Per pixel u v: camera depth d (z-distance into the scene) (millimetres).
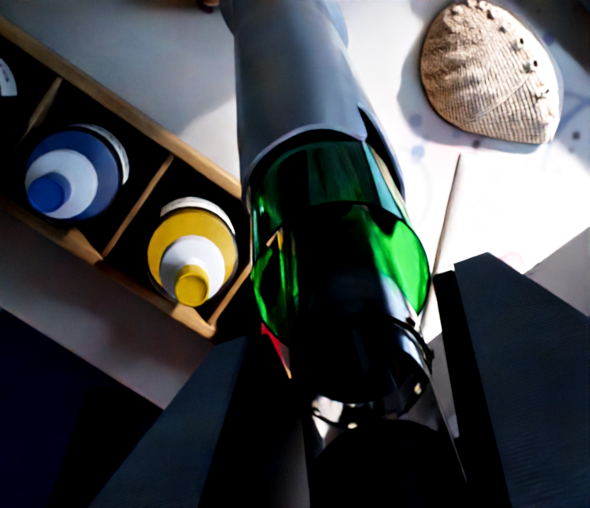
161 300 525
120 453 1156
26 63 529
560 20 571
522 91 553
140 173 551
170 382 588
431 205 586
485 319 57
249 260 535
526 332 53
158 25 540
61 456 1429
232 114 557
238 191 517
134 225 557
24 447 1417
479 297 60
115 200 552
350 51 558
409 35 561
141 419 1280
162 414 64
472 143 580
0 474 1422
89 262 514
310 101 106
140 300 574
